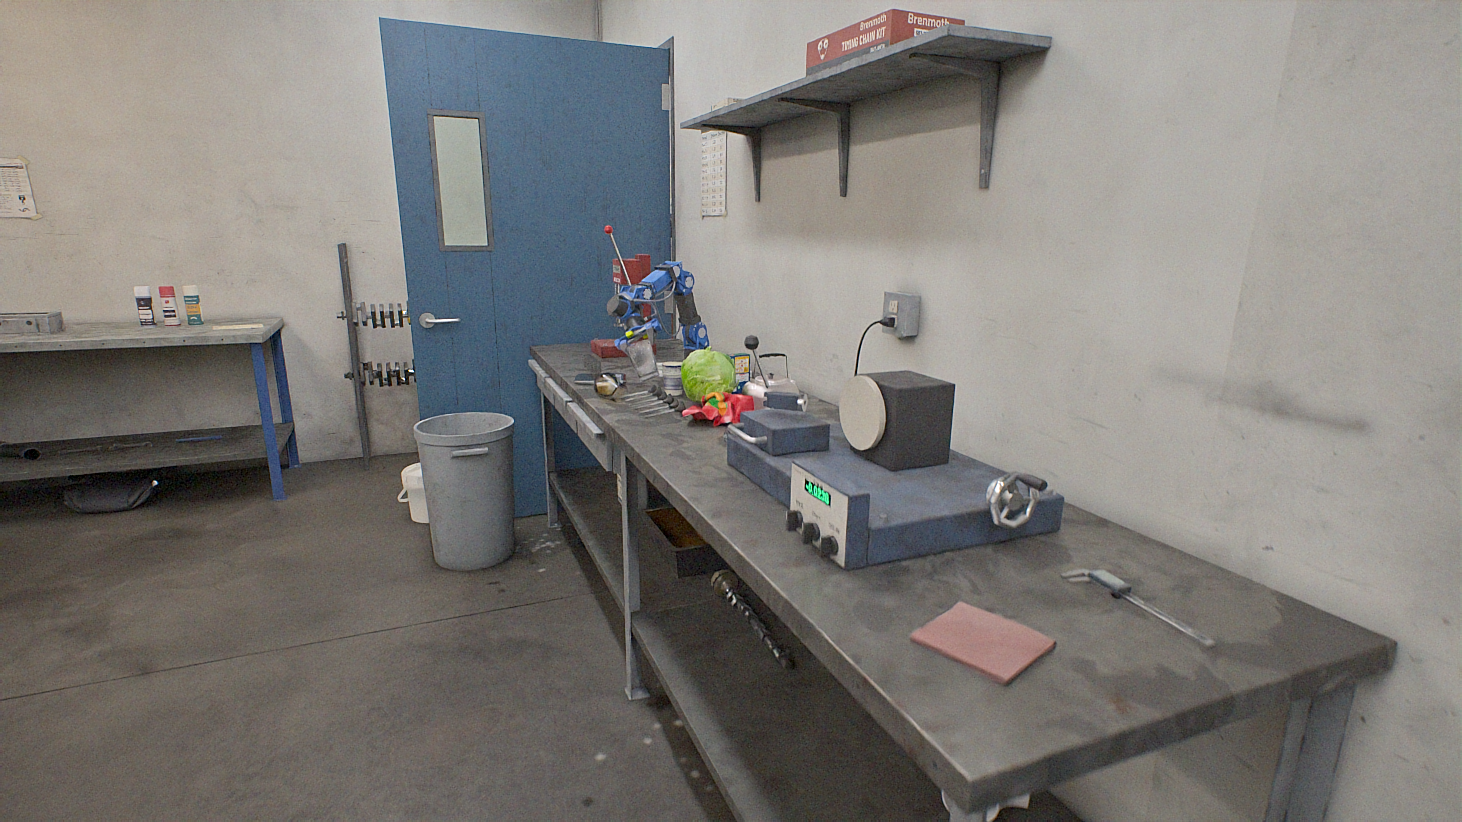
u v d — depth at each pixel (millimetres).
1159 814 1402
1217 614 1083
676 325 3725
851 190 2164
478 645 2590
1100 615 1075
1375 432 1032
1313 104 1066
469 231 4592
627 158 3487
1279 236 1120
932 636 994
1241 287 1177
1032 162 1538
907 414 1450
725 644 2111
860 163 2110
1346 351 1054
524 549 3356
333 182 4259
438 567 3174
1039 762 786
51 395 4004
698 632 2172
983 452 1749
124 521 3636
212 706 2260
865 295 2145
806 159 2388
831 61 1768
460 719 2204
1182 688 907
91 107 3791
